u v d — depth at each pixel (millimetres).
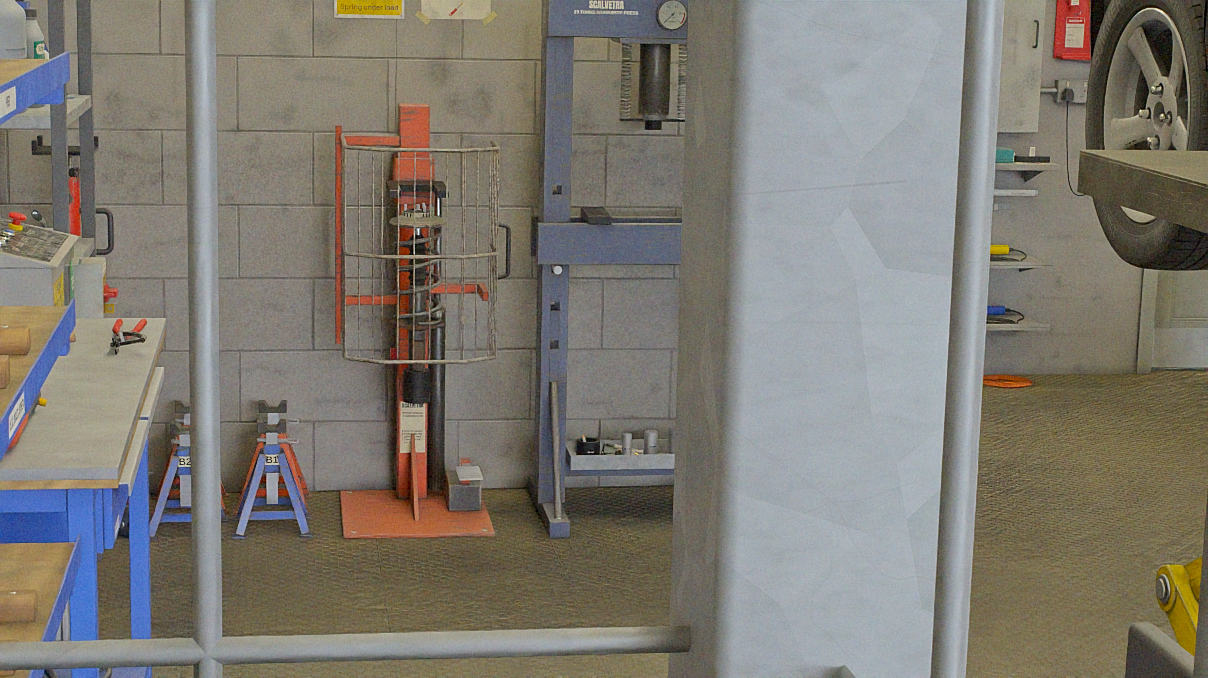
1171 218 3313
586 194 6535
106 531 3459
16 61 2954
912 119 302
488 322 6011
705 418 319
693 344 329
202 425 314
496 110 6446
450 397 6591
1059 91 8452
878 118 302
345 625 5306
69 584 2998
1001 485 6867
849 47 299
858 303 306
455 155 6453
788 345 306
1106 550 6142
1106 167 3576
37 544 3143
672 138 6542
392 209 6455
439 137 6435
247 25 6289
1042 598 5667
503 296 6556
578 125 6492
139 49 6256
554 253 6152
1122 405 8143
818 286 305
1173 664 207
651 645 331
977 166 253
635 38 6087
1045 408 8056
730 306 305
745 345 305
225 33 6284
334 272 6465
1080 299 8675
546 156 6130
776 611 313
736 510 310
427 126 6274
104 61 6248
